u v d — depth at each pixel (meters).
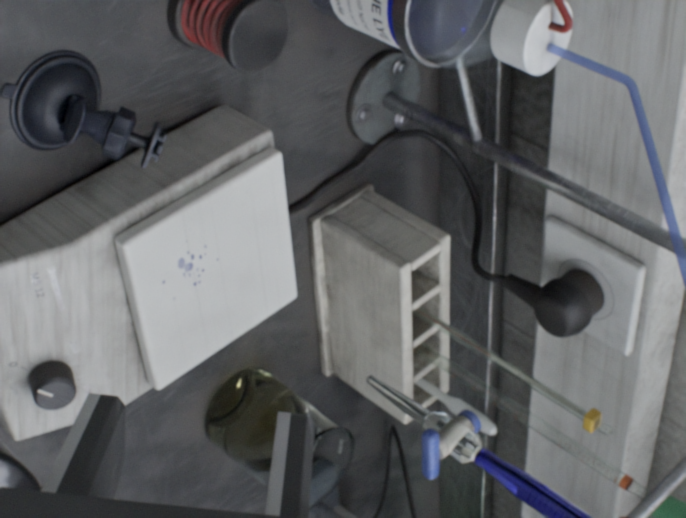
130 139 0.627
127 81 0.673
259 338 0.876
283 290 0.757
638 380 0.843
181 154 0.685
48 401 0.663
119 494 0.839
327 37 0.780
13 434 0.692
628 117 0.723
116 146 0.618
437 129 0.809
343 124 0.833
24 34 0.607
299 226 0.850
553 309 0.793
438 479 1.206
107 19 0.642
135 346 0.697
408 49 0.689
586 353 0.872
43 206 0.654
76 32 0.631
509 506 1.169
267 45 0.660
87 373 0.683
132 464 0.834
